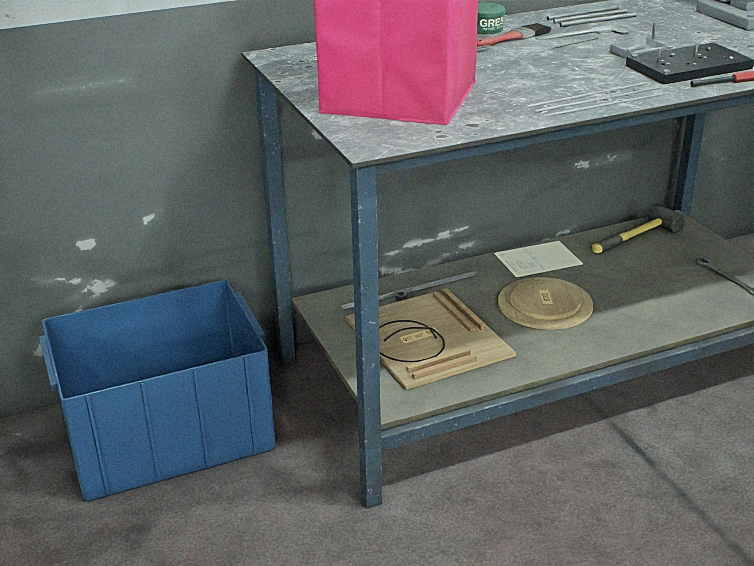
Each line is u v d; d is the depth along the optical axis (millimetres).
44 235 2424
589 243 2939
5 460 2464
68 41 2232
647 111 2028
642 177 3099
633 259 2853
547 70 2235
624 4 2687
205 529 2249
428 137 1912
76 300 2539
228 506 2311
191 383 2287
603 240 2898
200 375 2286
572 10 2645
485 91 2125
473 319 2552
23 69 2223
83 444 2249
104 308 2508
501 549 2182
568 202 3028
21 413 2624
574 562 2146
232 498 2334
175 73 2363
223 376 2313
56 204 2399
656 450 2455
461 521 2257
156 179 2470
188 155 2473
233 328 2650
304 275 2776
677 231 2983
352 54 1942
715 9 2548
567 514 2270
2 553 2196
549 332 2537
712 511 2271
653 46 2354
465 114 2012
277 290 2662
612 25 2496
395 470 2408
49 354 2332
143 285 2594
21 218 2382
